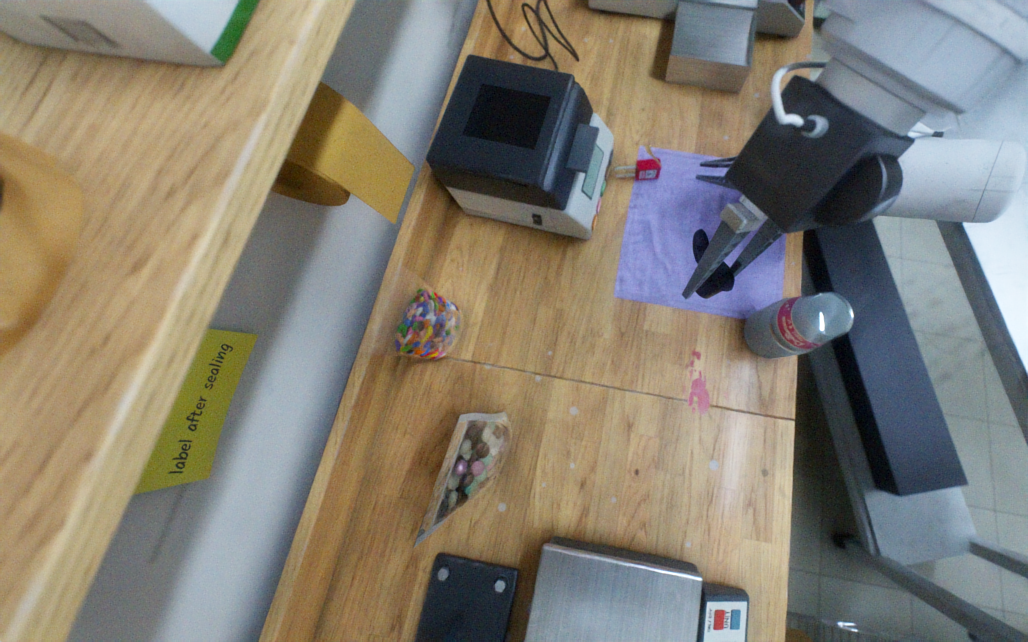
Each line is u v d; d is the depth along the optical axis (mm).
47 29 183
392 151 363
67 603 145
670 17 797
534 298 652
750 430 599
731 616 498
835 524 1349
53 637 143
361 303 565
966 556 1325
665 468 584
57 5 167
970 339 1523
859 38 192
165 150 182
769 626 532
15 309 152
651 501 572
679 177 714
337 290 513
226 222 178
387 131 557
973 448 1417
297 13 204
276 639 457
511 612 534
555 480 578
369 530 560
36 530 140
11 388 153
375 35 502
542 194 545
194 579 386
